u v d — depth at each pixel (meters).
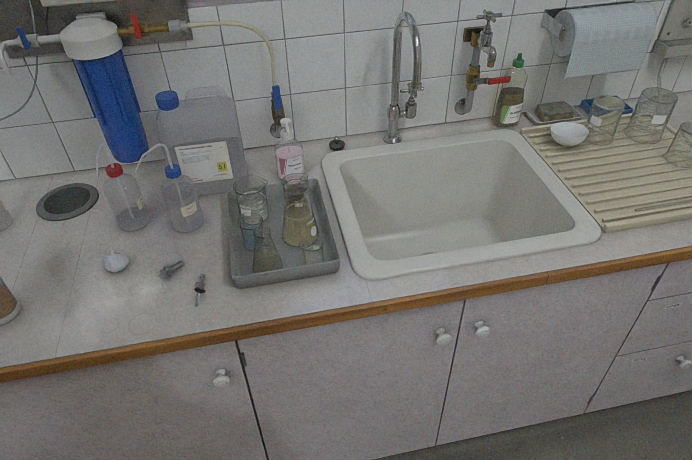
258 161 1.453
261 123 1.457
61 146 1.382
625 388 1.619
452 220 1.662
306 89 1.417
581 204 1.277
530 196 1.417
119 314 1.060
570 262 1.140
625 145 1.448
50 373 0.995
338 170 1.393
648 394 1.685
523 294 1.179
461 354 1.293
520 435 1.738
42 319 1.055
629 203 1.258
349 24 1.324
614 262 1.138
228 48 1.302
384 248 1.610
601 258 1.147
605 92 1.630
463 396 1.438
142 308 1.071
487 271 1.126
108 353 0.992
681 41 1.555
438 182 1.554
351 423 1.410
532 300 1.202
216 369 1.130
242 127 1.453
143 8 1.197
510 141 1.485
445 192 1.584
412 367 1.286
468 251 1.155
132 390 1.118
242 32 1.283
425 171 1.518
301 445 1.434
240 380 1.174
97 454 1.255
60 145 1.380
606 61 1.394
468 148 1.498
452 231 1.658
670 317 1.384
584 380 1.525
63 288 1.116
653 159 1.398
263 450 1.409
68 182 1.400
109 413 1.156
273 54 1.293
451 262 1.132
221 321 1.041
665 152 1.420
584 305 1.260
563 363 1.431
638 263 1.152
